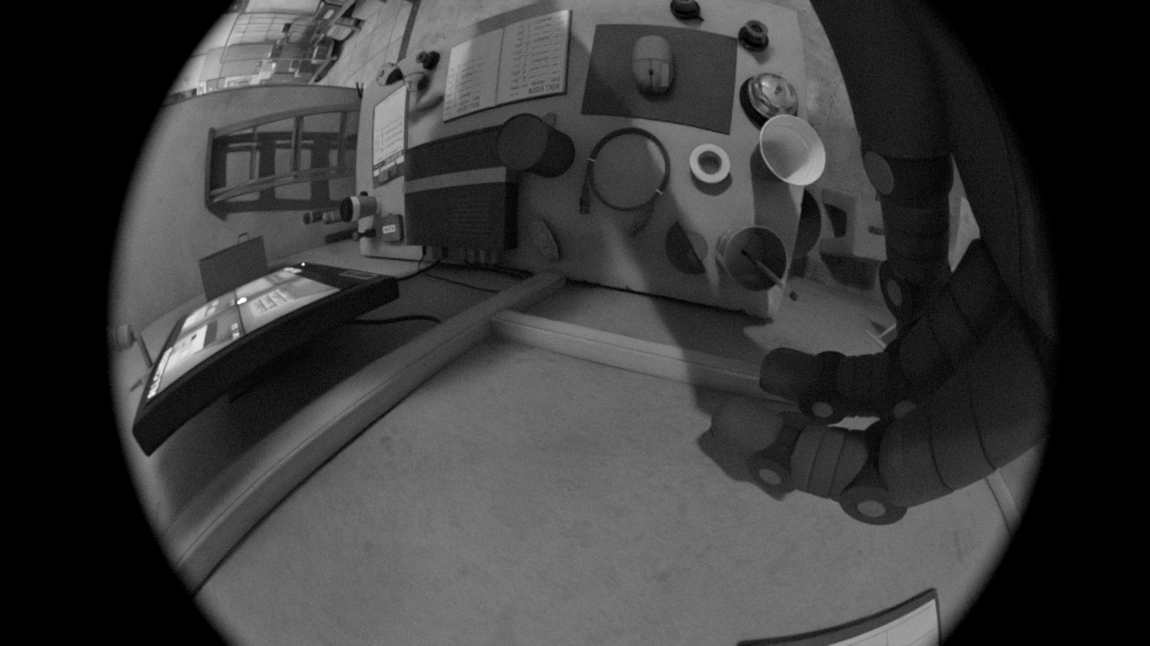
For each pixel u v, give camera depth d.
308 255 0.793
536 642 0.055
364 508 0.091
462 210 0.413
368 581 0.058
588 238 0.413
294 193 0.773
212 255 0.251
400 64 0.358
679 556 0.093
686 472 0.141
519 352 0.252
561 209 0.408
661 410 0.192
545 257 0.425
